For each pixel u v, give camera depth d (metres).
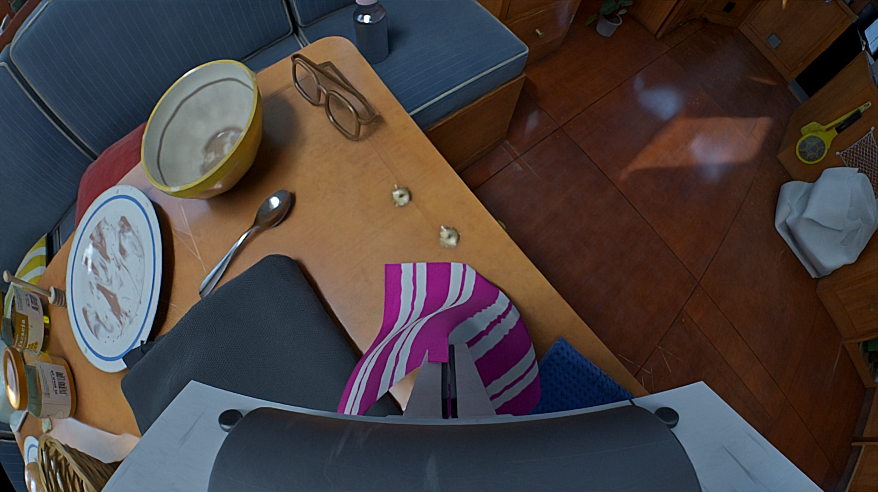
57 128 0.237
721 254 1.250
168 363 0.164
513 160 1.199
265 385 0.189
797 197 1.389
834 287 1.204
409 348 0.129
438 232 0.300
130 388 0.133
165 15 0.372
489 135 1.079
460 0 0.858
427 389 0.094
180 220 0.232
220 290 0.203
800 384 1.078
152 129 0.195
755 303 1.194
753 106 1.774
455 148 0.963
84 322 0.134
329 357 0.210
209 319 0.191
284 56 0.659
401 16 0.782
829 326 1.251
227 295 0.203
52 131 0.224
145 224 0.203
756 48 2.165
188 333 0.180
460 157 1.043
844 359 1.191
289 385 0.198
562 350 0.268
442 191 0.317
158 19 0.363
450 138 0.889
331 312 0.248
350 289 0.260
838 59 3.130
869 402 1.057
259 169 0.278
